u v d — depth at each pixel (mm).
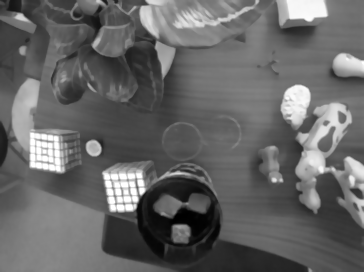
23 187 1099
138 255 420
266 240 281
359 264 266
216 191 318
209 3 236
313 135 283
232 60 390
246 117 355
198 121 363
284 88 363
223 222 297
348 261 267
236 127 352
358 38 370
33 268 971
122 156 354
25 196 1081
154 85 250
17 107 817
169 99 380
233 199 309
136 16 318
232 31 234
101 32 248
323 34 383
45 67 423
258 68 380
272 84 368
